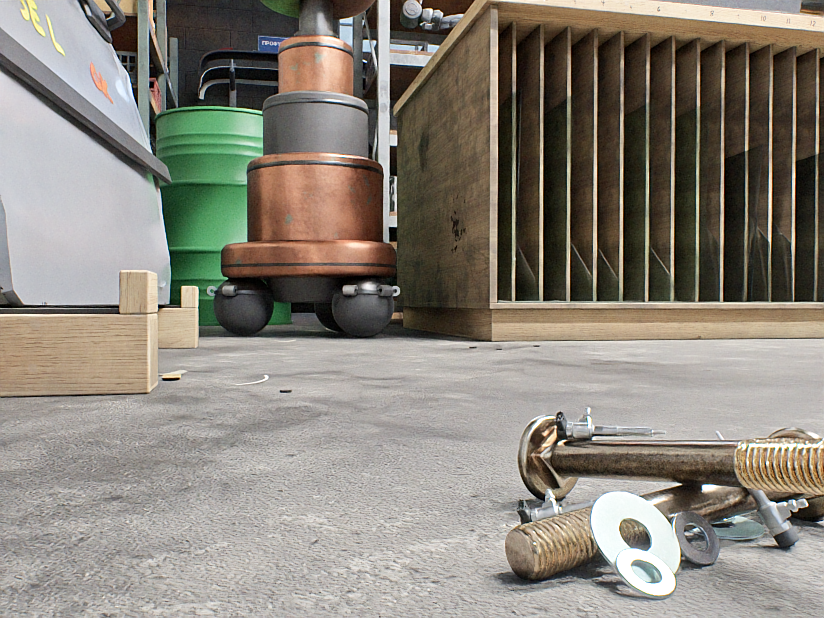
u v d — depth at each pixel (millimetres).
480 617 225
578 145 2012
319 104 1989
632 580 242
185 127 2989
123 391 764
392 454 467
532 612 229
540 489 349
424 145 2408
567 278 1913
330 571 263
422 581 254
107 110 1280
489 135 1772
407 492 373
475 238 1880
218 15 6742
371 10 3732
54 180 911
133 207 1310
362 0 2119
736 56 2056
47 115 917
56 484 388
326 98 1993
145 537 301
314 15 2086
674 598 240
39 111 890
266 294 2059
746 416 625
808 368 1086
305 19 2093
